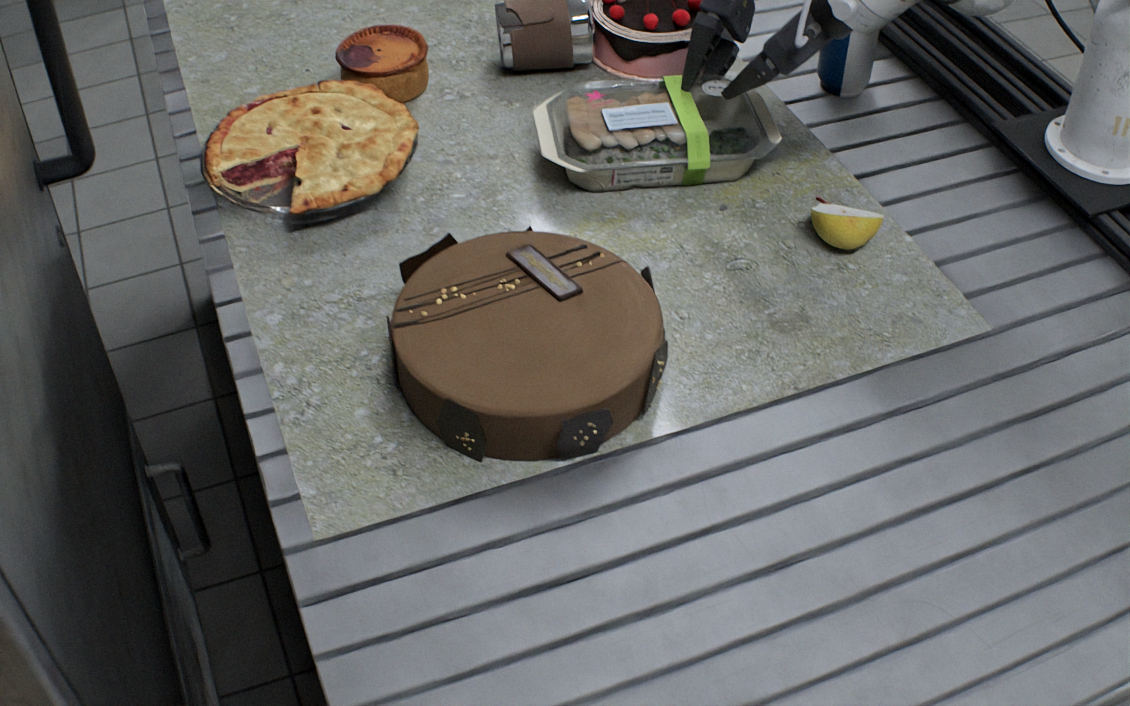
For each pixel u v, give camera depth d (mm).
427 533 948
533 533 959
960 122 1378
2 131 955
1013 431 1023
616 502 974
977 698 837
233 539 1871
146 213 2471
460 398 969
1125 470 990
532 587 915
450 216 1233
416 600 902
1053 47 2991
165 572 1356
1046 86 1384
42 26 1021
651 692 846
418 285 1067
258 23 1531
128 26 3057
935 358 1088
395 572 924
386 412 1039
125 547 1058
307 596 904
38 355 864
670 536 946
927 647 869
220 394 2096
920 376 1072
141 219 2456
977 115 1355
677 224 1224
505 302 1050
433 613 894
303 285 1158
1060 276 1172
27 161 1078
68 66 1062
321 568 923
